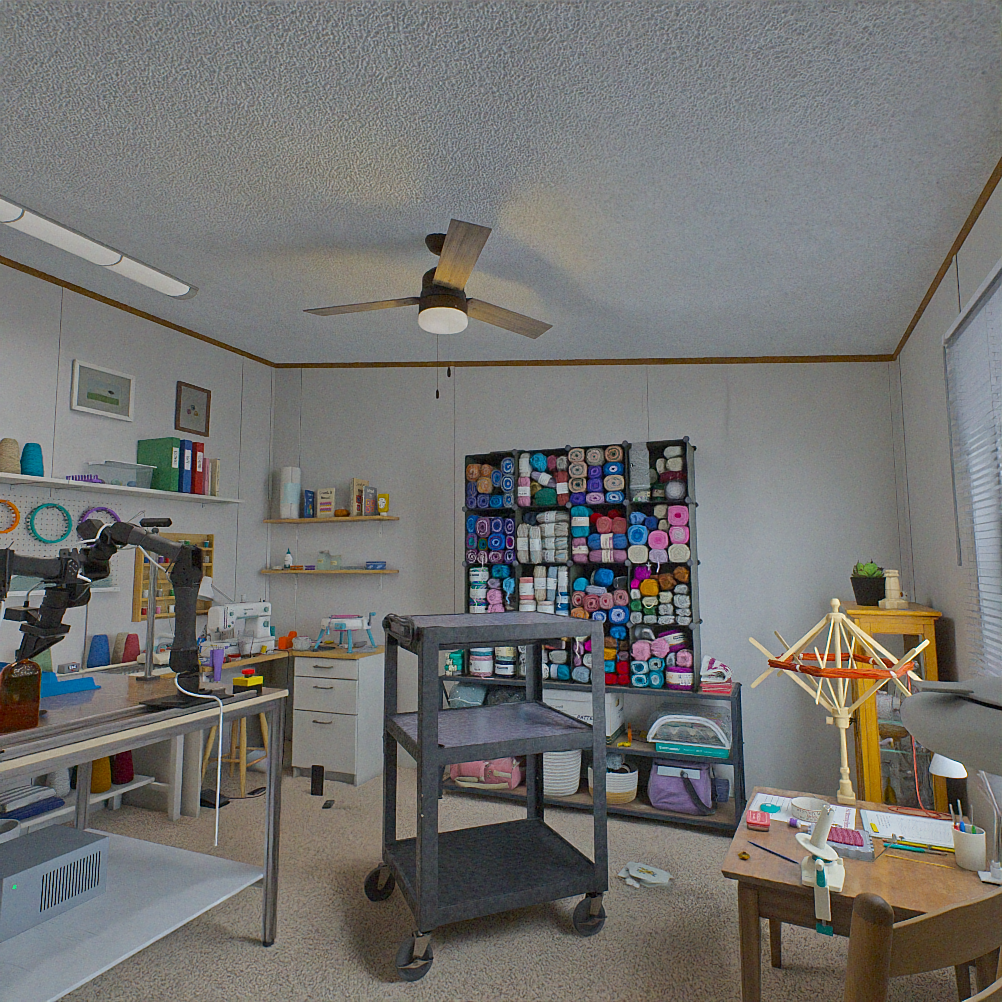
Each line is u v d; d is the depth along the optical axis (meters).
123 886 2.171
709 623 3.517
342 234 2.520
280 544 4.655
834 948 2.195
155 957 2.169
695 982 2.019
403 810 3.408
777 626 3.391
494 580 3.618
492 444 4.097
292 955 2.166
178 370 4.034
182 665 2.038
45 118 1.944
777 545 3.424
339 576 4.442
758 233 2.198
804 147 1.727
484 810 3.401
